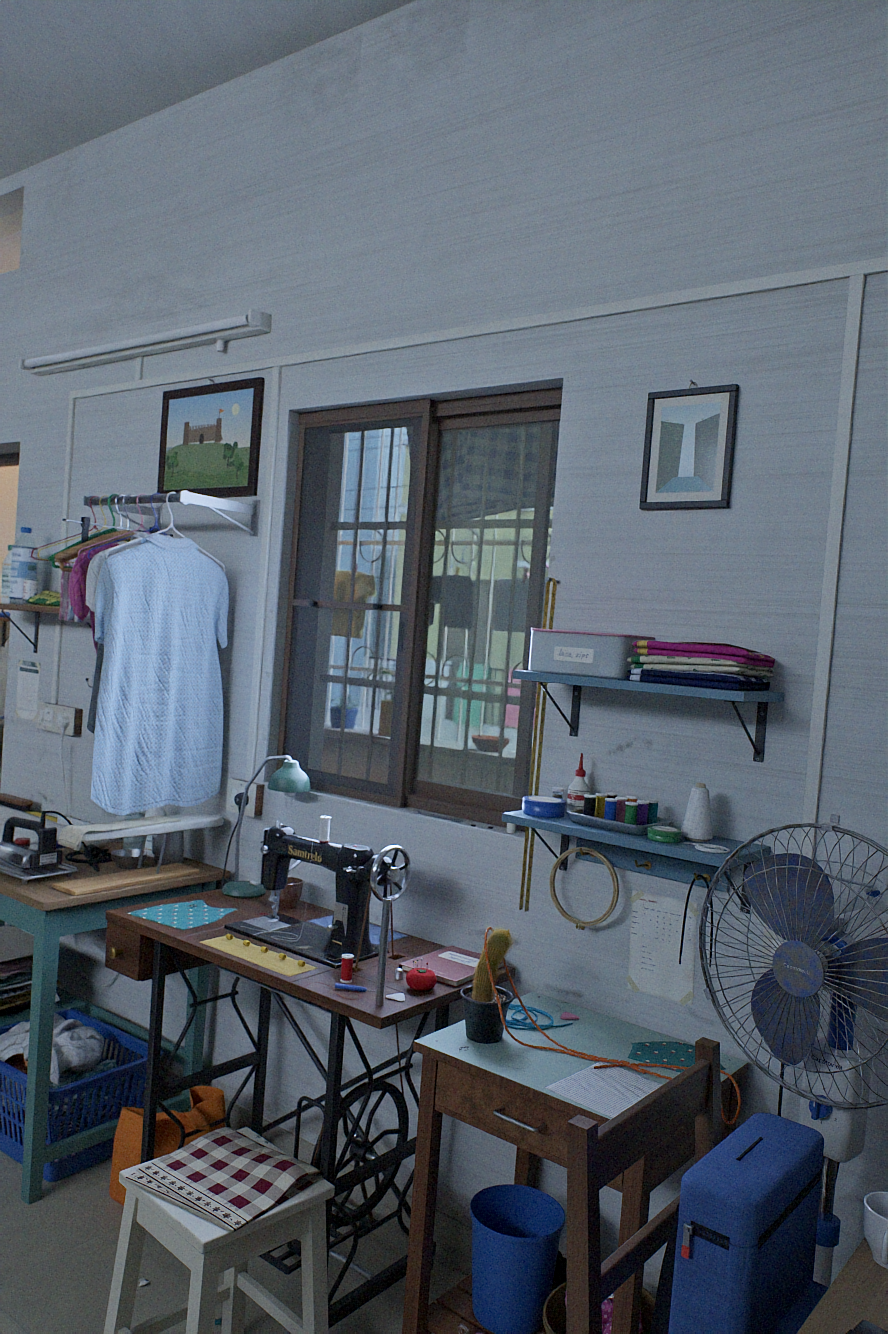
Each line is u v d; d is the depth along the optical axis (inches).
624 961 85.35
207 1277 68.45
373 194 104.64
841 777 74.62
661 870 82.80
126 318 131.24
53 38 113.05
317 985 82.87
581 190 89.21
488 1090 73.42
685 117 83.19
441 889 97.60
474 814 98.73
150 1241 96.12
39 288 144.47
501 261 94.44
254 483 114.55
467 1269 94.54
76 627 137.20
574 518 89.10
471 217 96.71
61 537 139.00
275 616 113.01
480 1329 77.95
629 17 86.55
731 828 79.76
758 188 79.27
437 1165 77.60
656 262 84.60
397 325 102.30
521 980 91.73
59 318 141.10
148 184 128.77
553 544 90.40
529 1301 77.10
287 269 112.50
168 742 110.08
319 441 114.77
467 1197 95.07
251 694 114.32
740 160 80.22
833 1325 45.59
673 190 83.75
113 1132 107.71
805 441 76.67
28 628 144.77
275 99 114.19
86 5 106.42
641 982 84.30
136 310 129.91
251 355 115.99
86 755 135.22
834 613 74.88
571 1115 69.11
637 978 84.53
